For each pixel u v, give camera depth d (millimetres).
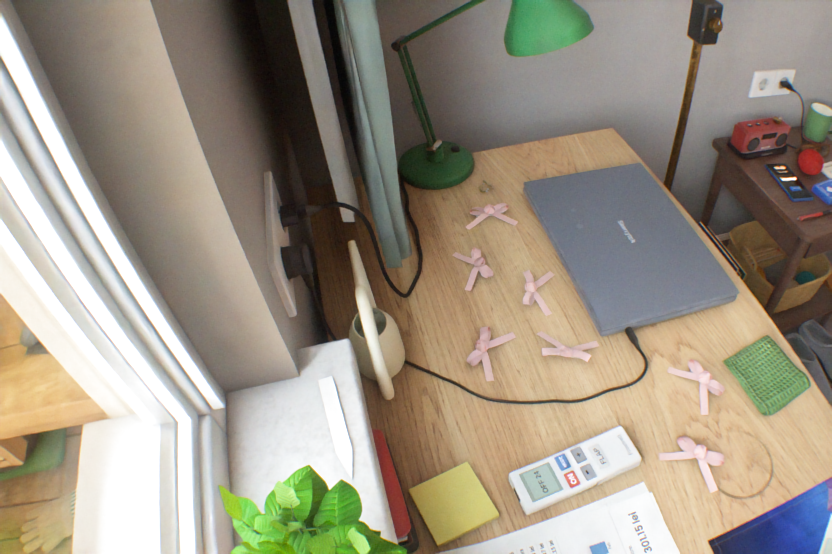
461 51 1103
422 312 801
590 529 563
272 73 1031
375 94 603
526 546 558
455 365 734
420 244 898
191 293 458
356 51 555
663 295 753
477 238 898
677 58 1223
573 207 896
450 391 707
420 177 992
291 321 613
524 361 729
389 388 641
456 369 730
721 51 1230
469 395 701
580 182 940
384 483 568
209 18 466
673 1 1105
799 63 1303
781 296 1301
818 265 1488
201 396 491
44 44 277
